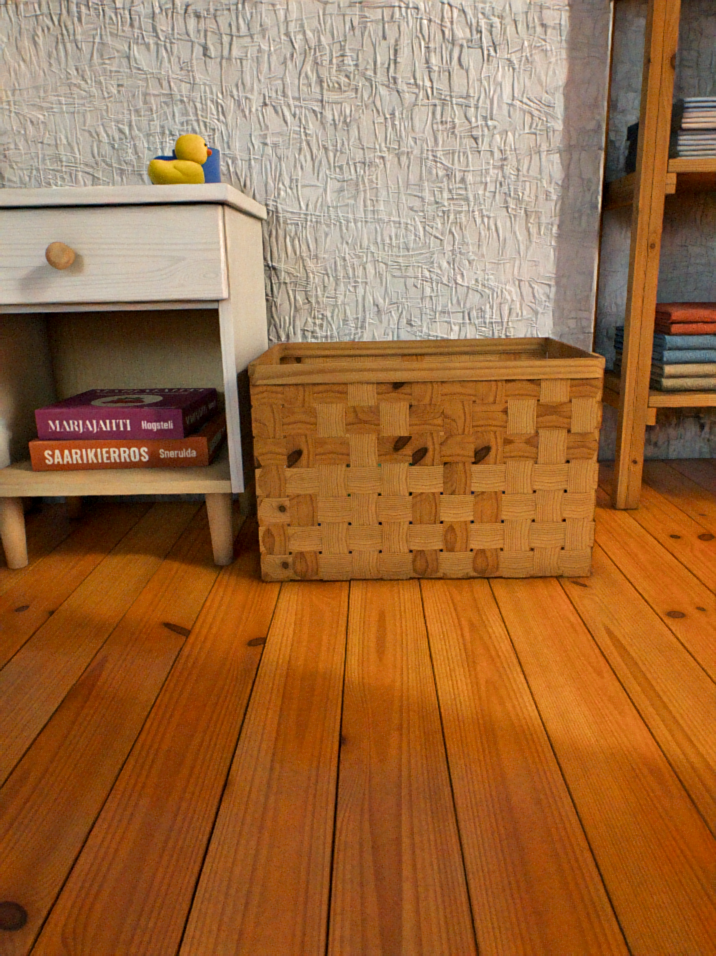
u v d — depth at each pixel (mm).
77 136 1232
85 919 492
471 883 513
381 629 881
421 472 976
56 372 1300
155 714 721
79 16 1184
